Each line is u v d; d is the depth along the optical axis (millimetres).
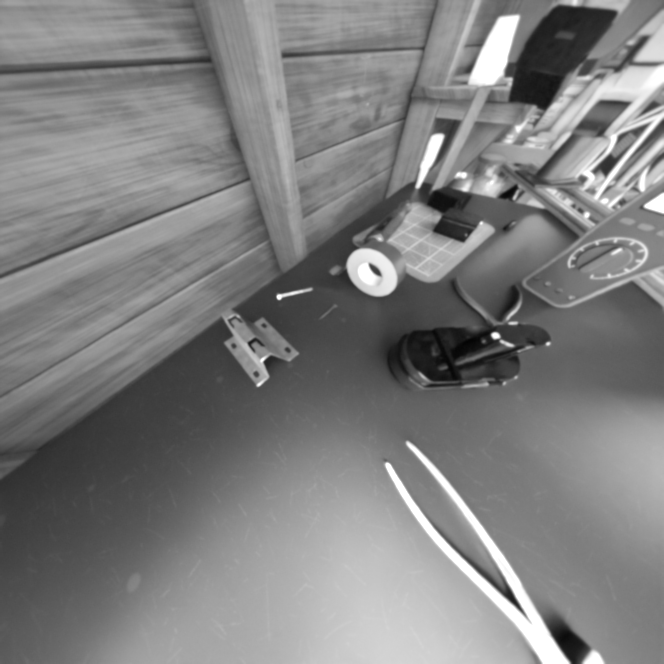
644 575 144
